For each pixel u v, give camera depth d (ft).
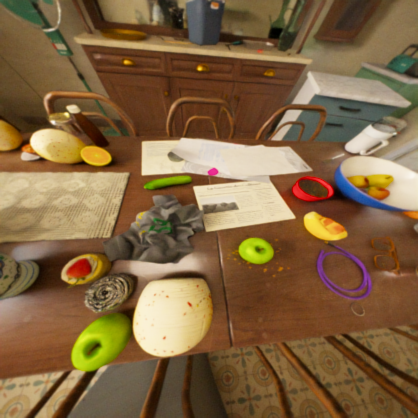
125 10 3.240
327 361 2.522
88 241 1.114
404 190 1.491
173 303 0.636
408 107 4.259
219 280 1.028
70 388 2.146
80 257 0.921
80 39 2.881
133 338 0.825
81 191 1.365
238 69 3.532
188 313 0.623
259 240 0.996
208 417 1.368
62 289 0.930
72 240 1.109
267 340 0.864
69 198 1.304
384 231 1.374
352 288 1.065
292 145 2.112
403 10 3.554
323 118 2.263
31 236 1.081
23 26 3.444
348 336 1.375
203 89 3.911
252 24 3.550
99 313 0.876
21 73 4.278
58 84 4.593
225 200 1.422
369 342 2.713
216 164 1.730
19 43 3.702
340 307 0.990
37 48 3.806
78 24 3.464
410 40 4.088
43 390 2.117
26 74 4.307
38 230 1.119
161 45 3.037
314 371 2.440
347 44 4.090
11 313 0.846
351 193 1.326
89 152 1.423
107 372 1.803
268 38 3.803
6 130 1.450
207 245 1.167
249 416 2.124
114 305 0.817
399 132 4.442
